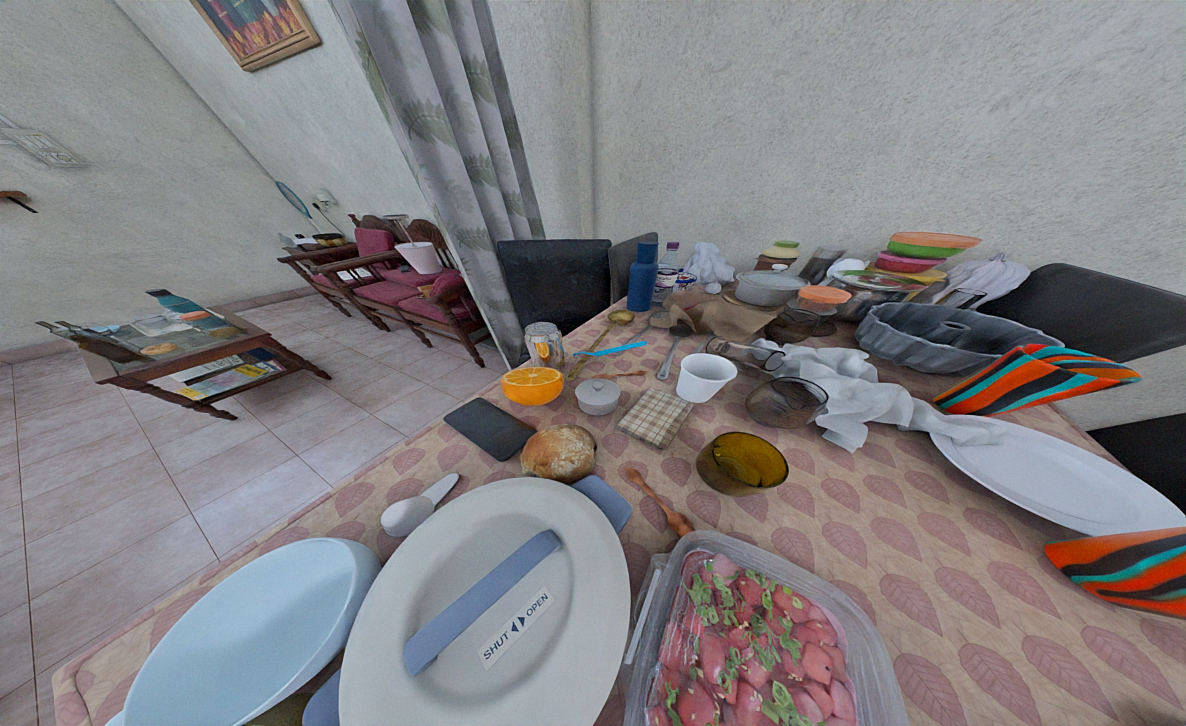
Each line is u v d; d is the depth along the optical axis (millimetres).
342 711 140
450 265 1778
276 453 1071
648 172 881
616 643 159
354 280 1738
